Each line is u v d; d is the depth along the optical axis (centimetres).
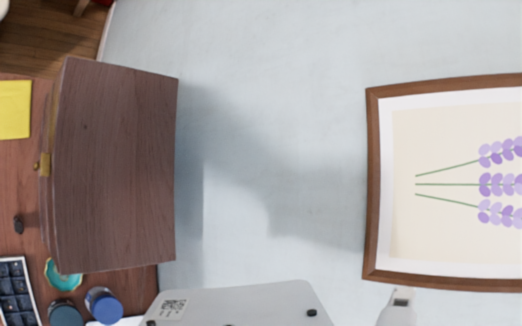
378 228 31.8
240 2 52.6
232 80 52.2
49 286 44.8
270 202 44.4
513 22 20.2
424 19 28.8
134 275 61.0
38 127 45.4
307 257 39.2
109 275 56.2
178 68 66.2
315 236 38.7
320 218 38.4
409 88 29.5
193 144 59.1
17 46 93.1
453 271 25.0
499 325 19.9
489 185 23.1
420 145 29.1
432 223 27.5
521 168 20.5
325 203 38.0
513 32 20.5
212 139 54.9
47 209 35.7
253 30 49.4
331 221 37.2
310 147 40.2
